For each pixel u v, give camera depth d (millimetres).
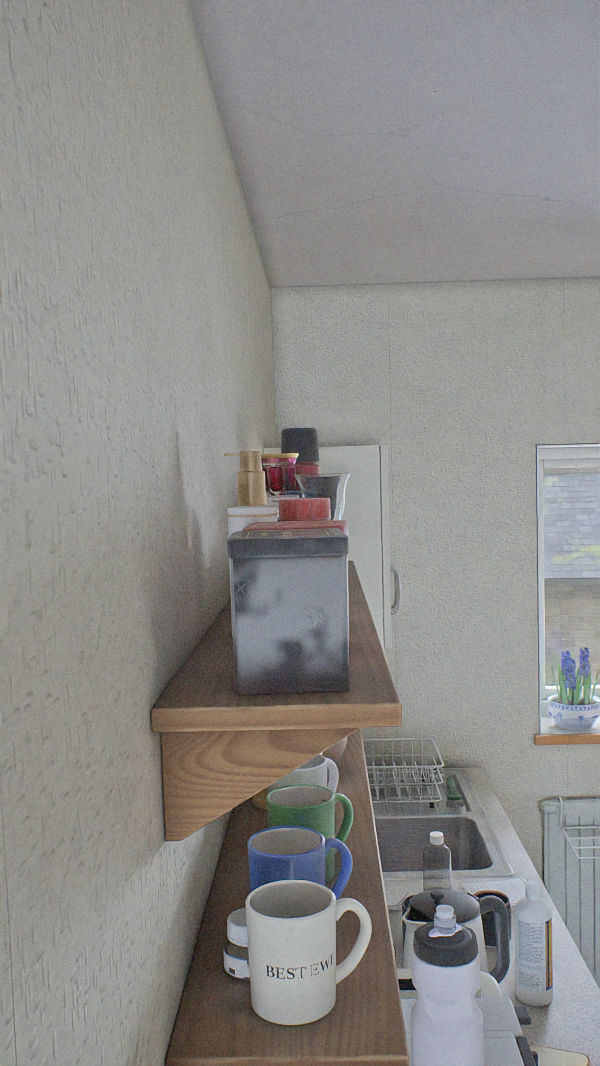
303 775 1193
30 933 439
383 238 2284
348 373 2878
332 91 1387
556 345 2859
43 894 460
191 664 911
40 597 469
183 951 880
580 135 1603
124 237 697
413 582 2921
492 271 2710
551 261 2598
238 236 1721
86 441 569
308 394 2885
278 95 1396
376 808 2630
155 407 809
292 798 1133
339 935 960
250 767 786
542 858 2977
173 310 924
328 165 1724
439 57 1282
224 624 1145
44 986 458
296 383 2883
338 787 1407
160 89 881
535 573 2911
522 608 2920
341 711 740
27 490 452
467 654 2934
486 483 2894
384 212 2051
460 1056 935
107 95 653
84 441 564
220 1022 814
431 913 1531
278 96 1400
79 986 521
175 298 939
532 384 2869
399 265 2594
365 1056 762
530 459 2886
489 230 2235
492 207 2036
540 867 2979
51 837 476
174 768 787
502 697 2941
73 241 551
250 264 2012
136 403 726
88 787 551
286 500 1073
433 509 2903
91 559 573
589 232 2282
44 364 486
